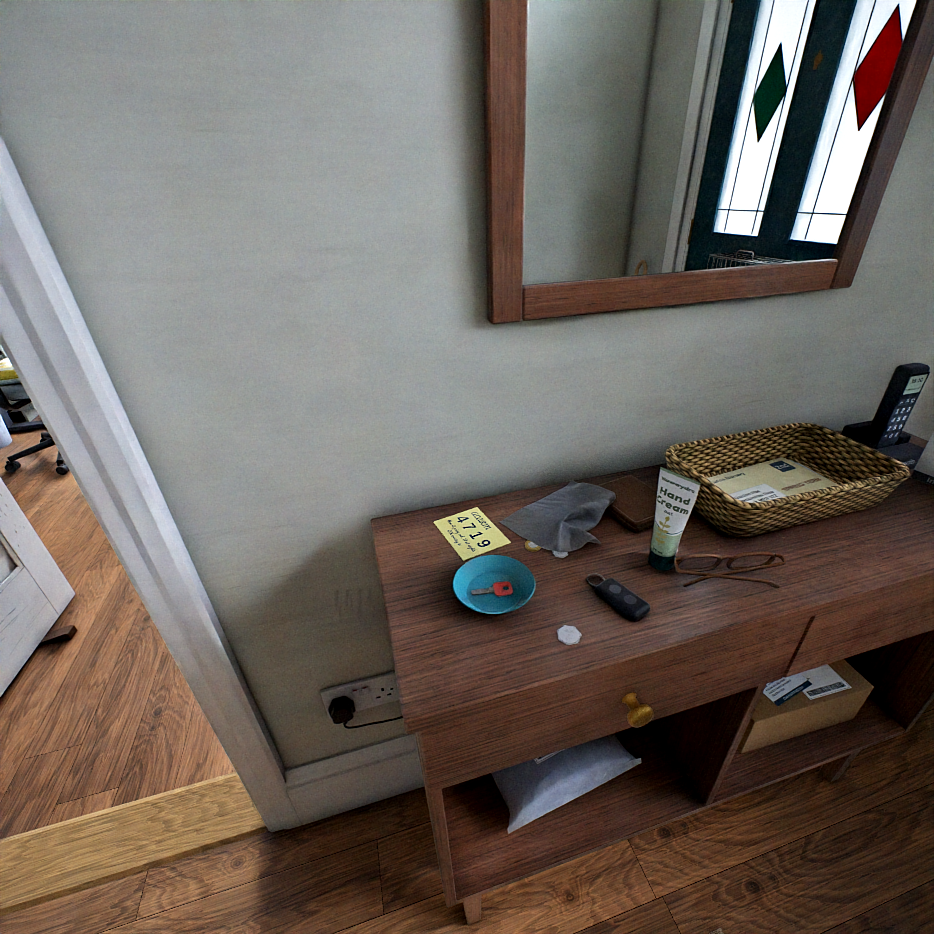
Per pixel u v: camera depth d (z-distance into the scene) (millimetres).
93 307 524
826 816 1080
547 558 637
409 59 495
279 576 767
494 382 704
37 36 417
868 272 796
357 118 507
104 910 976
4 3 403
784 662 632
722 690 622
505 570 608
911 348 913
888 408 779
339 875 1014
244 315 569
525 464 794
